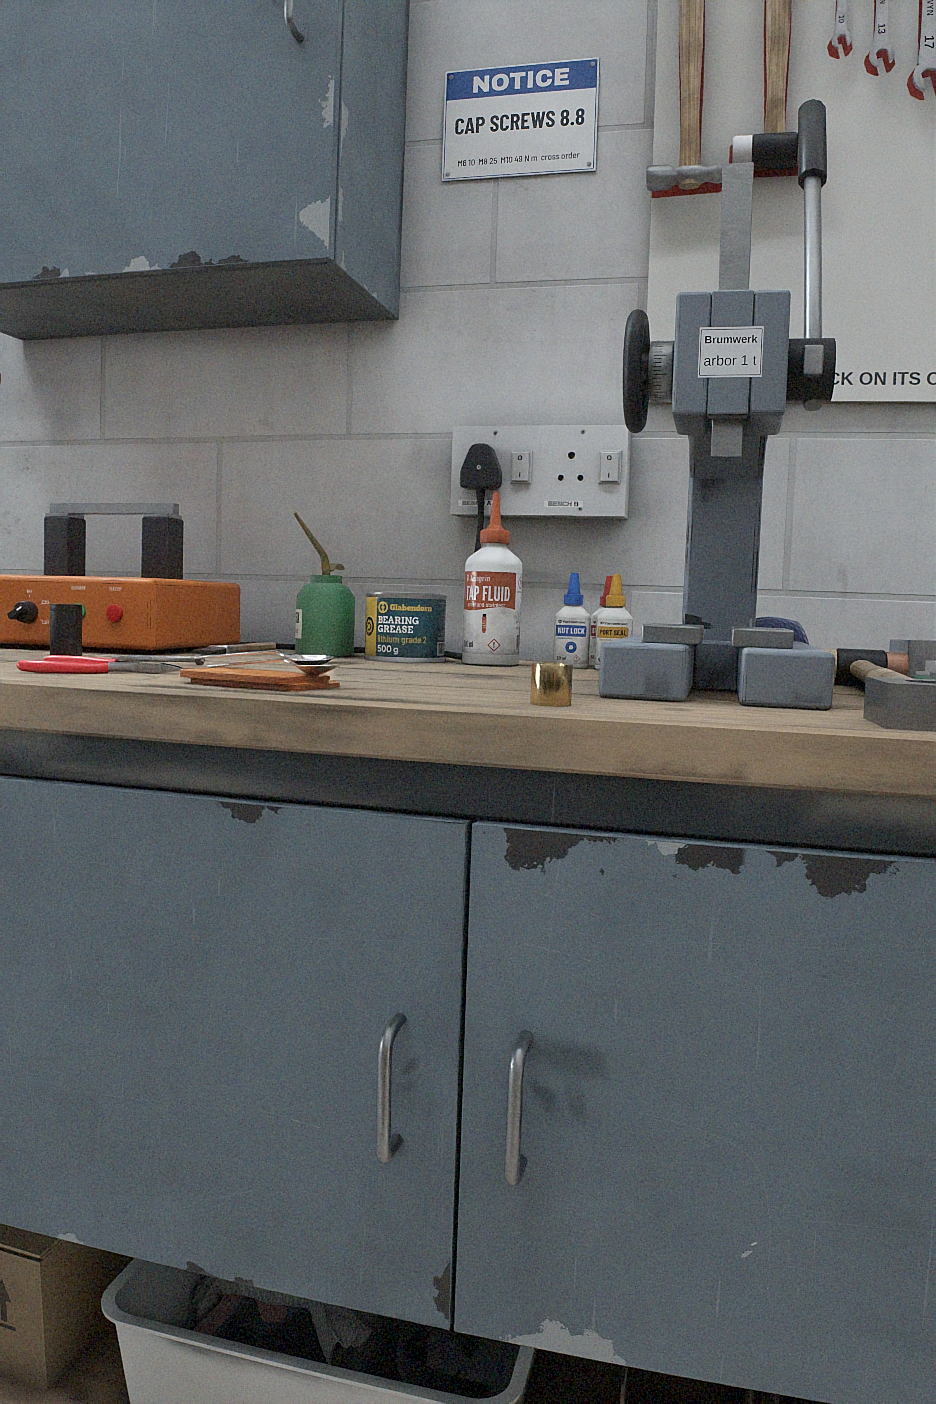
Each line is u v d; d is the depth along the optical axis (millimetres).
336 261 1132
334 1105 740
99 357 1473
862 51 1165
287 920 736
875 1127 643
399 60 1288
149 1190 790
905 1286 645
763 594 1264
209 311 1334
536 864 685
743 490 937
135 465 1473
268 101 1117
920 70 1131
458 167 1313
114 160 1173
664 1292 688
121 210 1175
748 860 649
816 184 917
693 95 1189
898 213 1173
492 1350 1012
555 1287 708
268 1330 1019
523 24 1277
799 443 1238
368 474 1383
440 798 711
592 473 1261
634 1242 691
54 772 791
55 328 1432
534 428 1275
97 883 777
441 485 1358
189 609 1210
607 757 659
